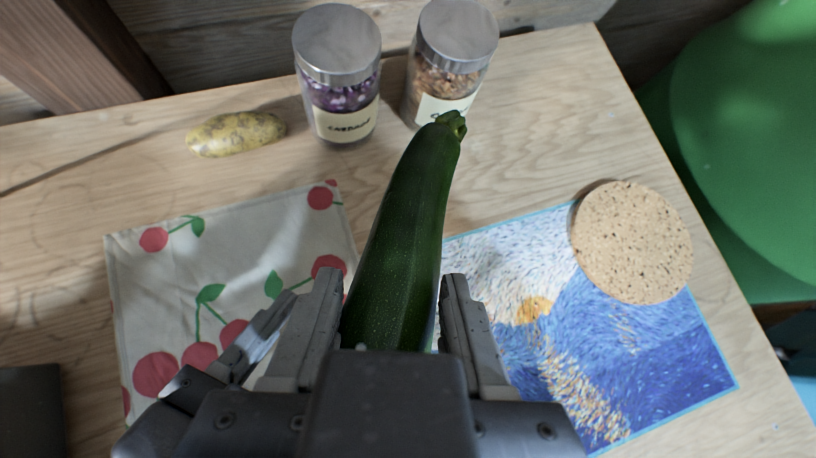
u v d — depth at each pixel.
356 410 0.065
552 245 0.407
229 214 0.370
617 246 0.406
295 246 0.370
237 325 0.341
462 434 0.062
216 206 0.372
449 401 0.068
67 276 0.335
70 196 0.356
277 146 0.400
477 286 0.382
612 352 0.381
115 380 0.317
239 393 0.092
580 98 0.474
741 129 0.455
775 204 0.447
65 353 0.318
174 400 0.183
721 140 0.477
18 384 0.263
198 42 0.449
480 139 0.436
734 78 0.465
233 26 0.444
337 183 0.396
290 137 0.405
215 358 0.331
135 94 0.385
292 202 0.383
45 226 0.345
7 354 0.312
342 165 0.403
